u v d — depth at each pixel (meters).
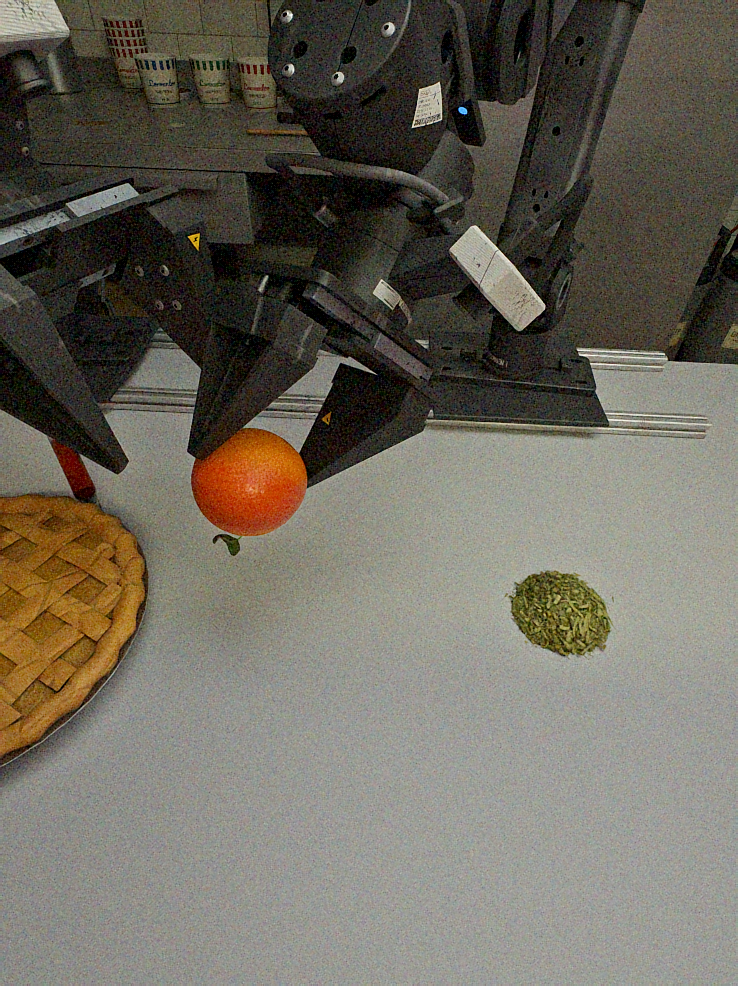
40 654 0.362
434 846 0.326
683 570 0.482
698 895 0.312
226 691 0.391
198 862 0.317
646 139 1.057
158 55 1.375
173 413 0.626
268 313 0.252
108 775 0.349
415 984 0.282
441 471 0.567
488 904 0.307
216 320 0.282
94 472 0.552
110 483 0.541
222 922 0.298
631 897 0.311
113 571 0.417
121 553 0.424
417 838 0.329
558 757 0.365
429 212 0.268
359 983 0.282
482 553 0.489
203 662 0.407
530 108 1.032
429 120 0.234
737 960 0.292
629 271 1.232
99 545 0.436
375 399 0.325
